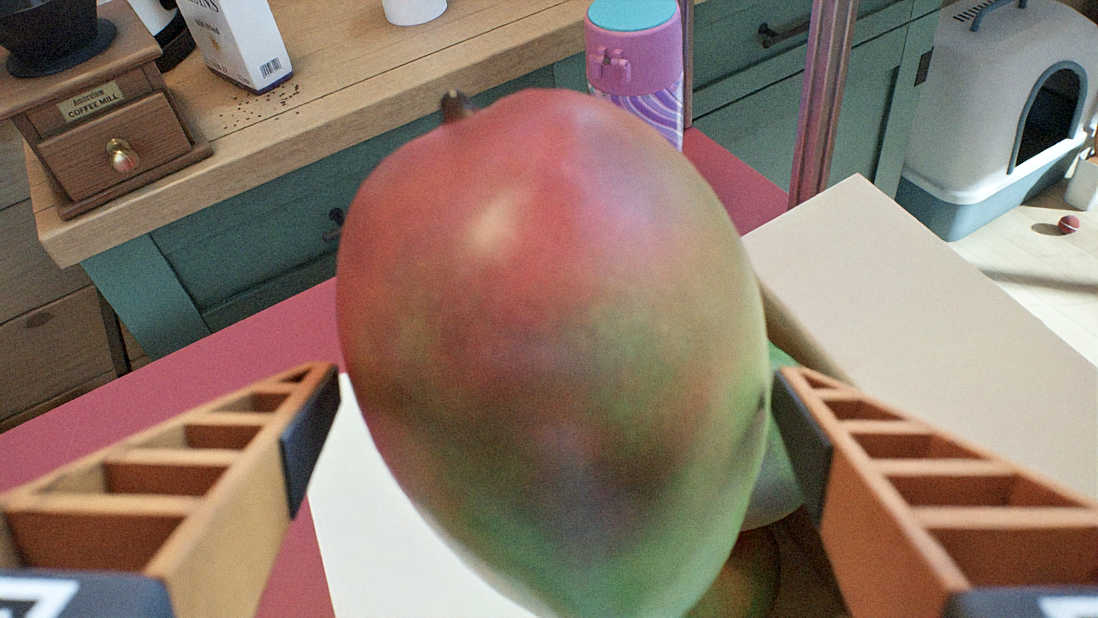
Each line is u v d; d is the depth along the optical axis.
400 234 0.127
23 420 1.257
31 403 1.246
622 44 0.533
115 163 0.601
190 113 0.730
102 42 0.609
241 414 0.127
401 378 0.126
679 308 0.125
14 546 0.101
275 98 0.728
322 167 0.736
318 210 0.770
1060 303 1.581
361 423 0.335
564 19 0.763
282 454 0.121
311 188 0.743
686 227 0.130
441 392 0.122
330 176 0.746
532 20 0.769
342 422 0.335
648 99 0.561
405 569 0.287
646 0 0.549
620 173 0.128
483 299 0.118
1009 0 1.568
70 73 0.587
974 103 1.514
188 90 0.761
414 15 0.786
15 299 1.133
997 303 0.329
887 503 0.101
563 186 0.123
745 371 0.139
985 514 0.098
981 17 1.555
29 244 1.097
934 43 1.574
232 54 0.714
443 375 0.121
